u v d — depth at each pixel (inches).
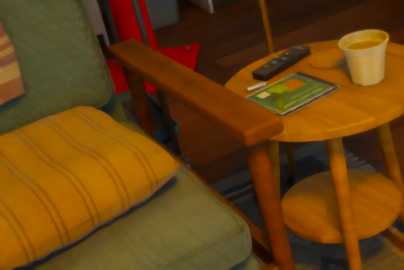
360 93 54.00
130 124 67.73
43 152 53.17
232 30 131.33
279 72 60.25
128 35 116.06
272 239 51.59
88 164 50.04
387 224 59.15
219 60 120.25
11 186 49.23
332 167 54.78
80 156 51.45
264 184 49.43
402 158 82.32
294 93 55.67
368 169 81.85
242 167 88.27
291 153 78.52
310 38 119.71
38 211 47.11
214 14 141.43
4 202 47.84
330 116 51.90
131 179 49.86
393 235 70.50
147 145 52.00
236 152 91.84
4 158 52.91
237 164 89.17
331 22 123.91
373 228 58.75
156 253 47.79
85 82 67.16
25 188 48.50
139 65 62.16
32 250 46.61
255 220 77.60
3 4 63.04
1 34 62.86
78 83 66.86
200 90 53.60
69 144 53.76
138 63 62.65
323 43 63.91
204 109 50.68
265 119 46.42
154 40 118.78
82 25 66.82
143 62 62.57
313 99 54.55
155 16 139.67
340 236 58.75
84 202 48.26
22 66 64.46
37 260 49.88
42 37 64.61
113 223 51.14
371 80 54.53
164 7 139.49
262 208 50.57
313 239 59.61
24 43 64.06
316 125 51.19
